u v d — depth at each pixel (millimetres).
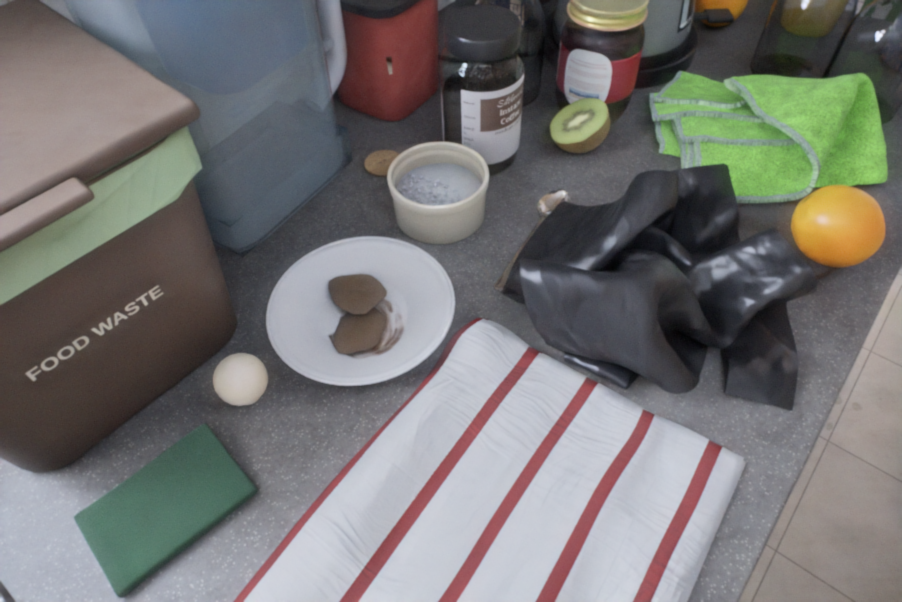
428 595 381
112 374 424
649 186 493
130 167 342
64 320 370
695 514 405
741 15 809
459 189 571
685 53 722
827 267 542
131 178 345
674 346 482
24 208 301
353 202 608
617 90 625
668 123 659
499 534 402
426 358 494
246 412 468
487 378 468
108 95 354
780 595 1220
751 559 394
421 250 538
